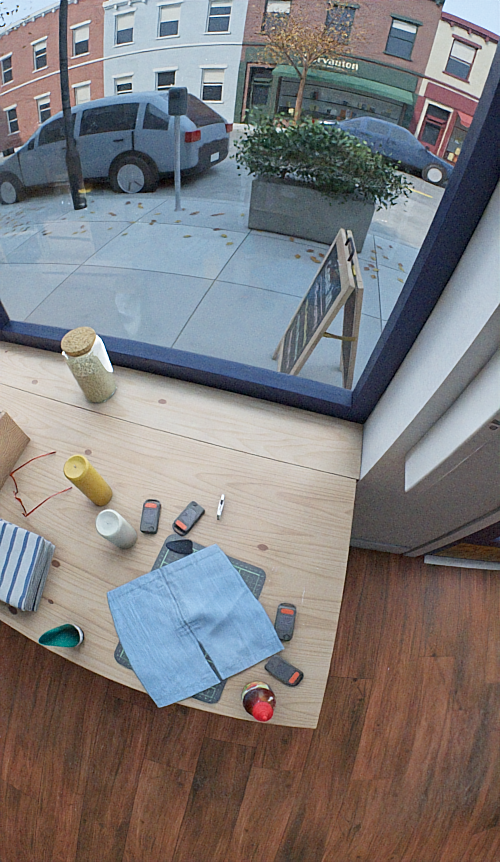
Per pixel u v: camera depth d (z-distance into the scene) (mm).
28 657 767
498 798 508
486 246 340
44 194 3333
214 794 602
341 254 998
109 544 583
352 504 706
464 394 428
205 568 582
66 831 326
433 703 858
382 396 730
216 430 767
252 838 483
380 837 476
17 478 616
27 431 687
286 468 736
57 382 782
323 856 425
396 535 1048
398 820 527
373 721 822
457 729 778
